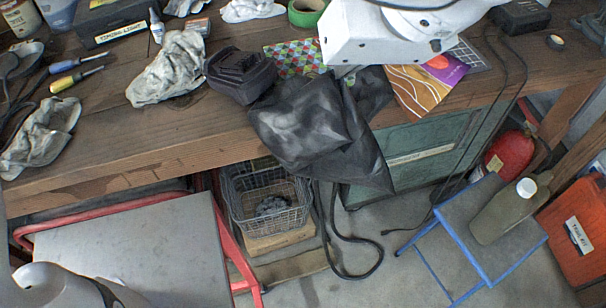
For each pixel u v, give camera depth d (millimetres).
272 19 777
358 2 305
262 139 560
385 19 304
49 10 739
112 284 457
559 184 1264
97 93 648
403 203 1540
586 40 773
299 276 1330
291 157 526
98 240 561
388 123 729
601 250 1055
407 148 1075
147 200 819
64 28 798
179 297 507
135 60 706
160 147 560
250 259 1399
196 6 807
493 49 718
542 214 1382
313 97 500
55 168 537
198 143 576
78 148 563
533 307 1220
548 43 734
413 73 654
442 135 1074
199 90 638
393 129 961
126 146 563
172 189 910
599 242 1063
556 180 1278
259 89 577
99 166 544
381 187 575
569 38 771
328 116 473
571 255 1223
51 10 741
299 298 1302
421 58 381
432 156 1178
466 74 660
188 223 584
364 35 303
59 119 604
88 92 651
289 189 1468
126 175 619
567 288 1250
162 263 540
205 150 597
